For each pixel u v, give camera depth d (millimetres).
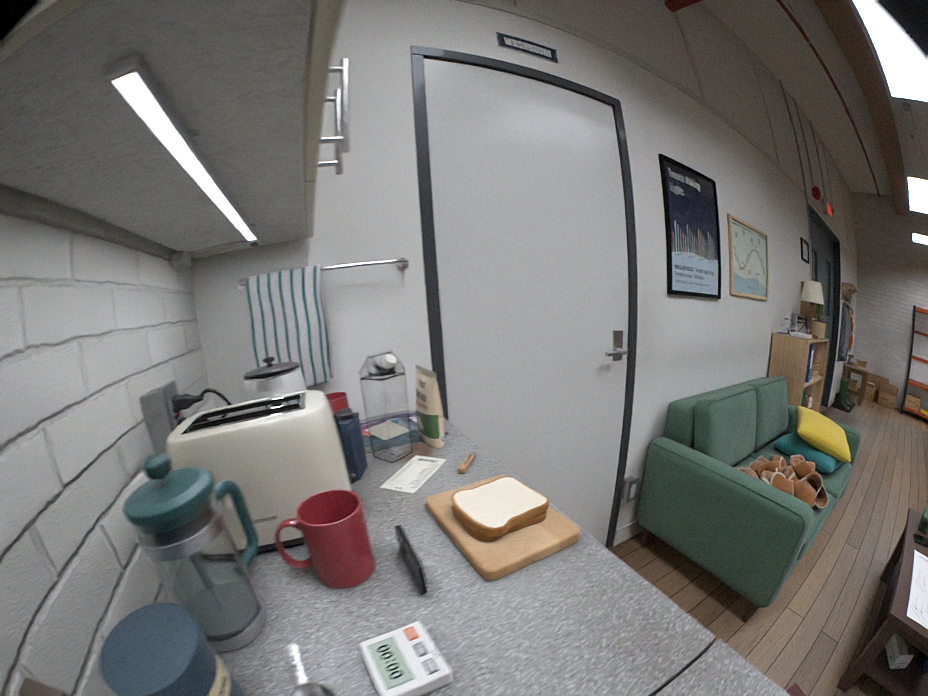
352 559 396
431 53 723
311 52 143
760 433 1545
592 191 1090
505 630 337
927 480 1317
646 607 335
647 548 1656
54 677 117
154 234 416
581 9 770
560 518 486
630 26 855
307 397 518
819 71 836
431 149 862
